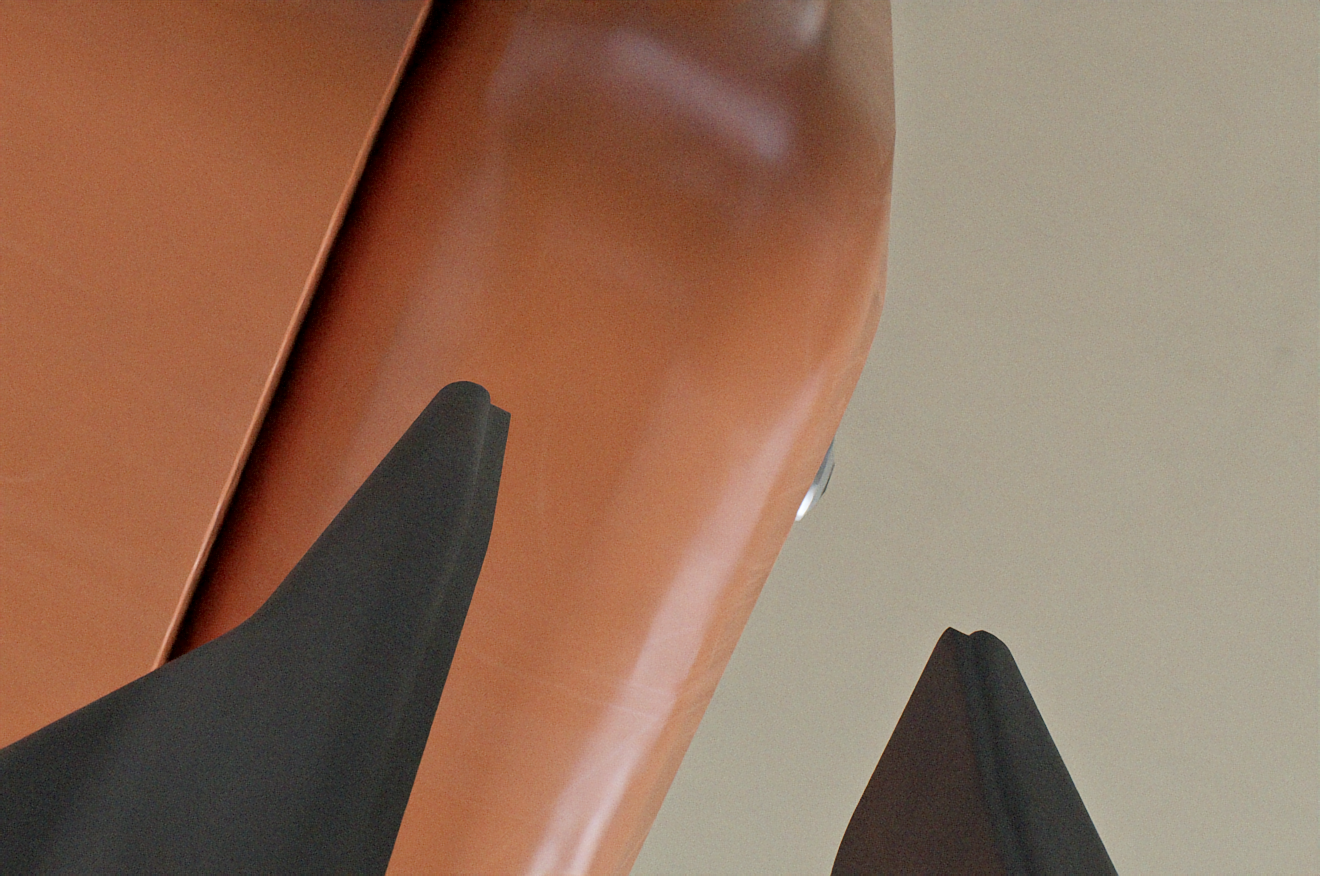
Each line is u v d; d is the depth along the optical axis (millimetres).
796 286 264
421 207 264
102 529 270
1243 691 843
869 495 841
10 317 266
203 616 284
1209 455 826
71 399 267
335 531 101
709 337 260
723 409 263
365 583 98
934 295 823
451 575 103
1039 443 831
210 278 262
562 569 266
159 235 262
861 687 857
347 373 269
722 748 867
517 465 263
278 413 280
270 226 260
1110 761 853
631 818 284
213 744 85
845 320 268
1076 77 802
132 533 270
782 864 875
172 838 79
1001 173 812
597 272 259
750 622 856
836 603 851
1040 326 822
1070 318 820
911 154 813
